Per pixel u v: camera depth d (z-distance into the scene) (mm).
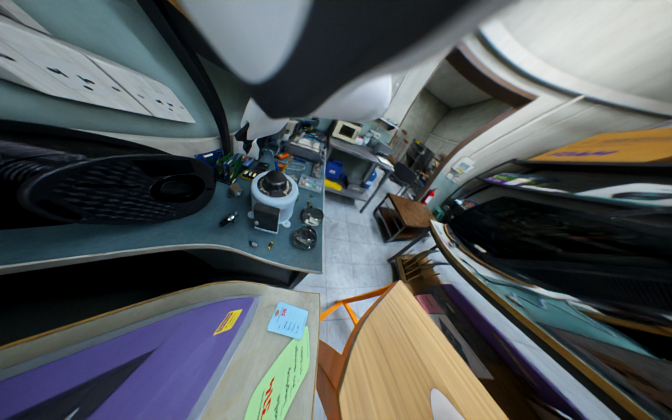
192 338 211
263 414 229
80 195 239
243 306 234
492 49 1308
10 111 335
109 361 204
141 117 402
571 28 1370
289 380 243
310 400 245
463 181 2429
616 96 1740
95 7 378
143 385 197
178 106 422
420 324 398
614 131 2021
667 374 562
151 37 420
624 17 1412
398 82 1323
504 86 1489
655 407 571
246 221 432
